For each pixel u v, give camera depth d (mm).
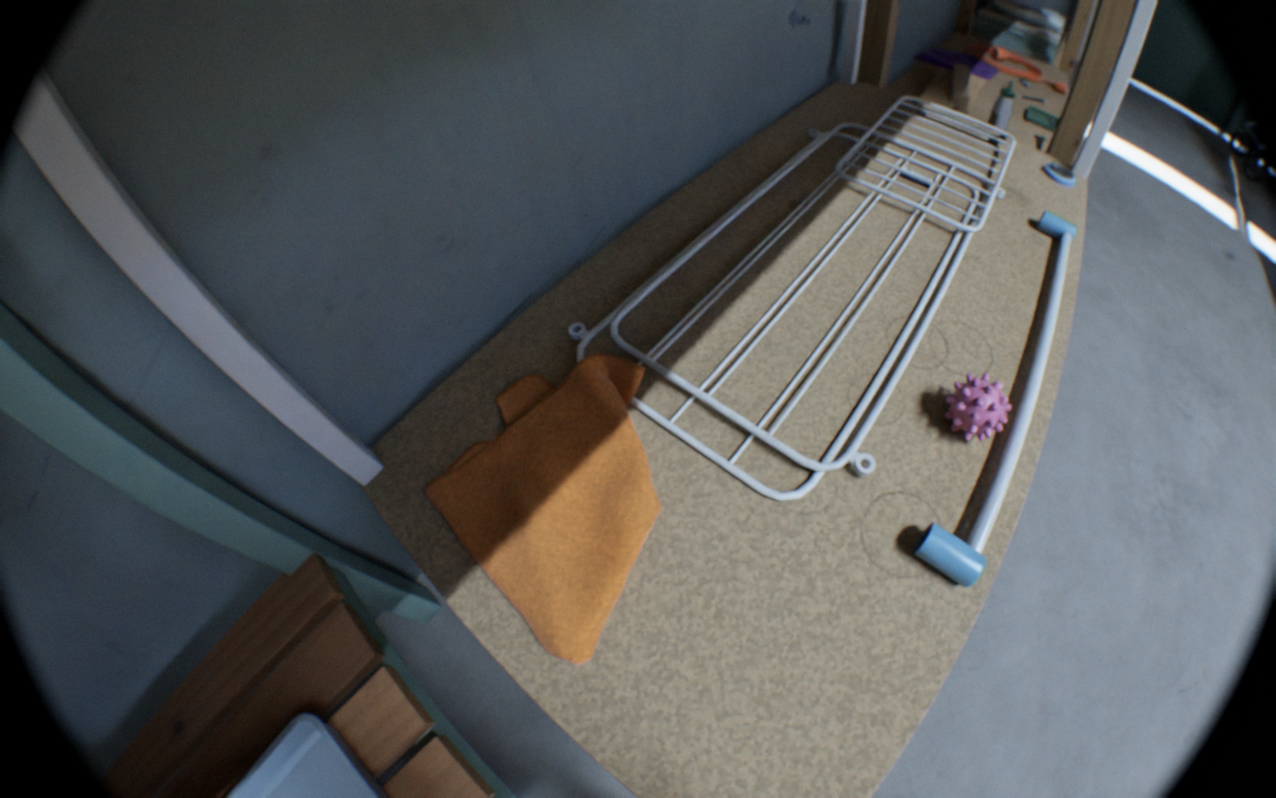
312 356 390
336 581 404
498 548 386
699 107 630
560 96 453
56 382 172
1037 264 515
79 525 244
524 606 353
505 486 422
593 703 317
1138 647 443
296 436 412
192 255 264
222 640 355
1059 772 384
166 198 229
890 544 357
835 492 391
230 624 423
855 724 283
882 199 614
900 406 428
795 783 265
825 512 382
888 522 368
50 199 159
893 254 548
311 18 243
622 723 307
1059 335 448
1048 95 1100
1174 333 743
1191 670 385
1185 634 421
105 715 287
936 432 407
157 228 233
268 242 310
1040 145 896
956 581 319
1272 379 606
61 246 177
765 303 522
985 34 1545
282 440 401
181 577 350
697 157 692
